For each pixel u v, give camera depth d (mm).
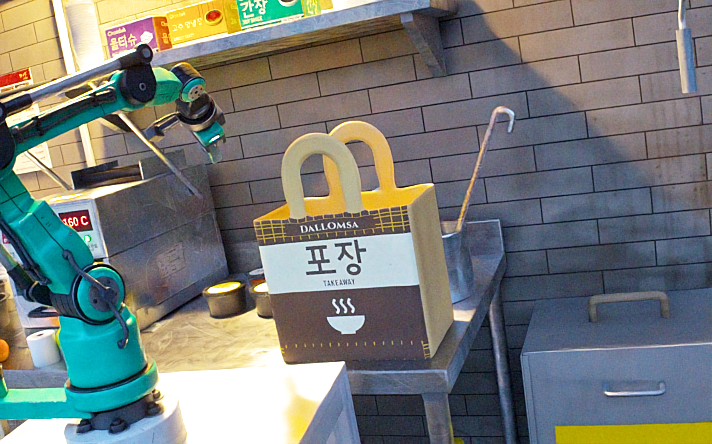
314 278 1067
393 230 1003
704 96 1355
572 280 1539
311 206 1226
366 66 1581
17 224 704
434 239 1111
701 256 1430
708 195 1397
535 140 1494
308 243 1056
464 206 1249
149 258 1465
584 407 1233
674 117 1385
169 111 1786
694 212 1415
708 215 1406
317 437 836
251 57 1672
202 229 1664
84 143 1886
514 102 1489
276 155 1712
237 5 1437
